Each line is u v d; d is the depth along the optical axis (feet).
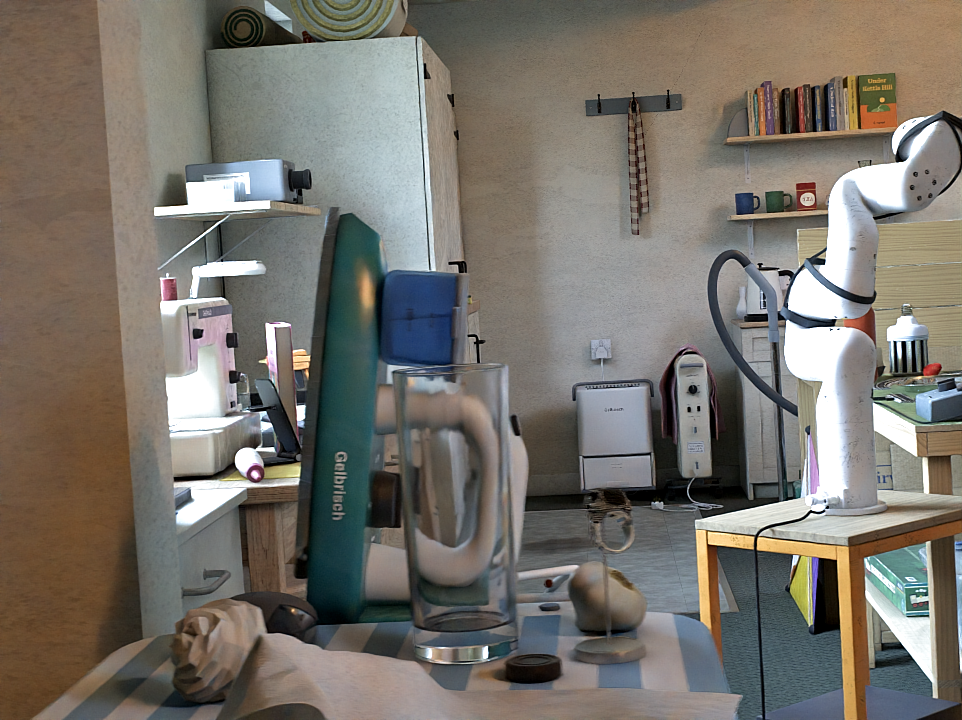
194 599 7.487
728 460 24.580
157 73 14.345
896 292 15.059
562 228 24.529
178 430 9.154
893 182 9.295
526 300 24.629
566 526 21.788
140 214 4.357
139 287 4.309
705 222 24.387
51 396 4.143
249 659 2.297
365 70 16.060
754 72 24.207
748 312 23.217
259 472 8.651
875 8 24.039
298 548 3.490
